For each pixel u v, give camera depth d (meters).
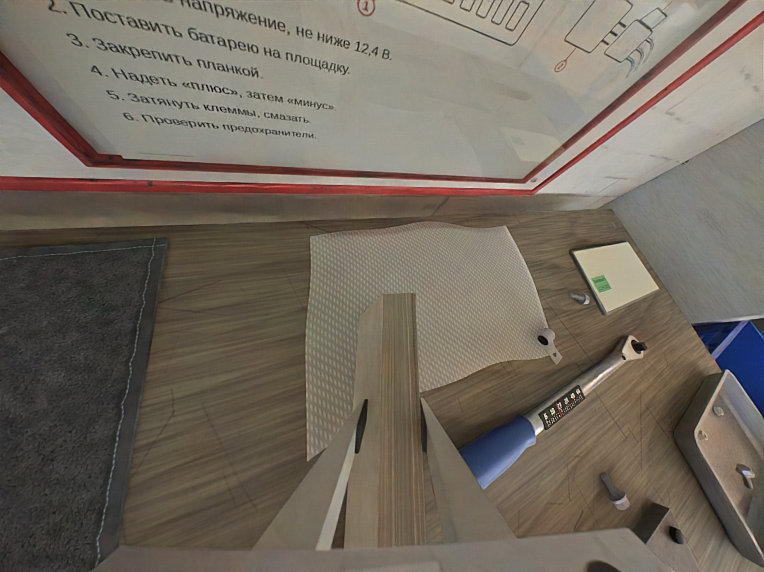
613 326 0.356
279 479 0.157
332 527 0.066
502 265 0.333
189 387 0.163
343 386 0.197
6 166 0.150
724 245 0.489
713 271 0.503
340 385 0.196
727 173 0.483
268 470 0.157
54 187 0.169
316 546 0.052
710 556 0.232
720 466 0.295
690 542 0.232
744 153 0.462
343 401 0.192
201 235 0.214
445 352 0.243
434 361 0.234
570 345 0.307
